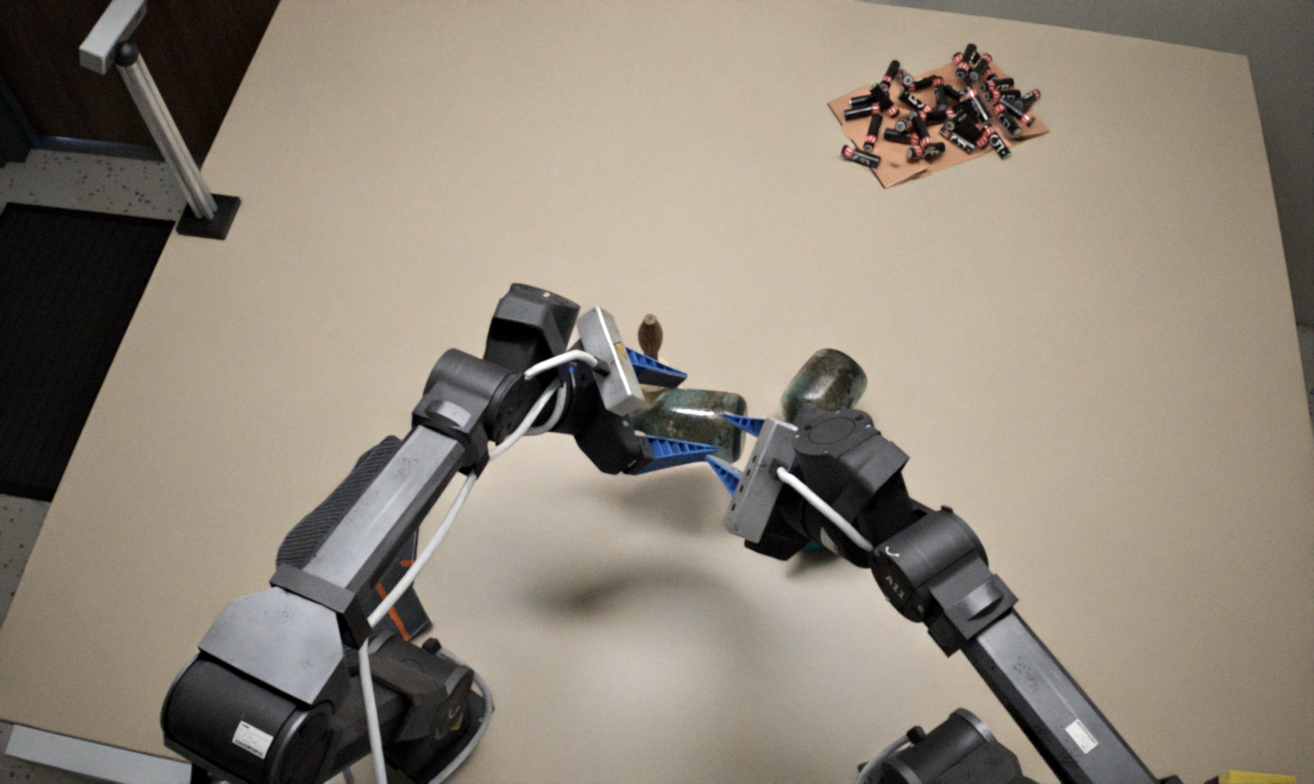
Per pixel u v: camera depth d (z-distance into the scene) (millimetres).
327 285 1282
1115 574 1115
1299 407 1212
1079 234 1327
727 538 1131
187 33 1985
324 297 1273
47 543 1121
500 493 1154
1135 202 1353
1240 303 1280
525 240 1316
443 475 754
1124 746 657
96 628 1078
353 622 682
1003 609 694
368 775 1014
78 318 2085
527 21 1498
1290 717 1041
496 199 1347
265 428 1189
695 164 1377
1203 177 1375
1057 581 1111
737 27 1496
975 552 712
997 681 683
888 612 1094
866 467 728
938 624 704
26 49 2075
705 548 1125
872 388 1220
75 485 1154
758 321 1262
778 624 1087
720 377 1225
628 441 917
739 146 1392
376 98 1426
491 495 1152
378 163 1373
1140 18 1566
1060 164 1381
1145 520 1144
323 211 1335
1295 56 1568
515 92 1434
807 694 1053
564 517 1141
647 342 1089
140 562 1113
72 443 1954
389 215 1333
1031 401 1213
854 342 1249
